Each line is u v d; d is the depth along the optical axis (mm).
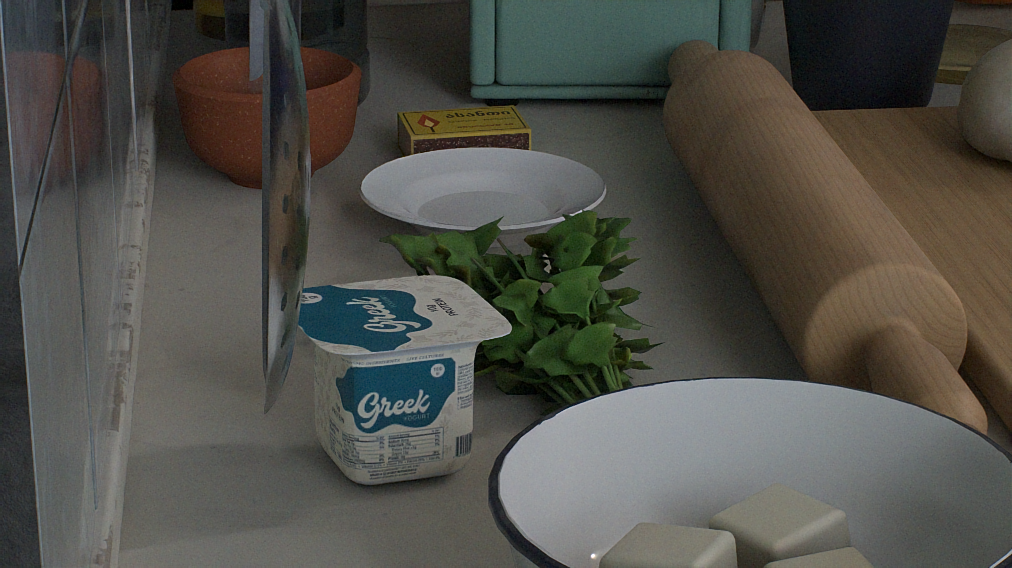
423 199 1000
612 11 1115
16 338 514
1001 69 999
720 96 981
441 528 737
